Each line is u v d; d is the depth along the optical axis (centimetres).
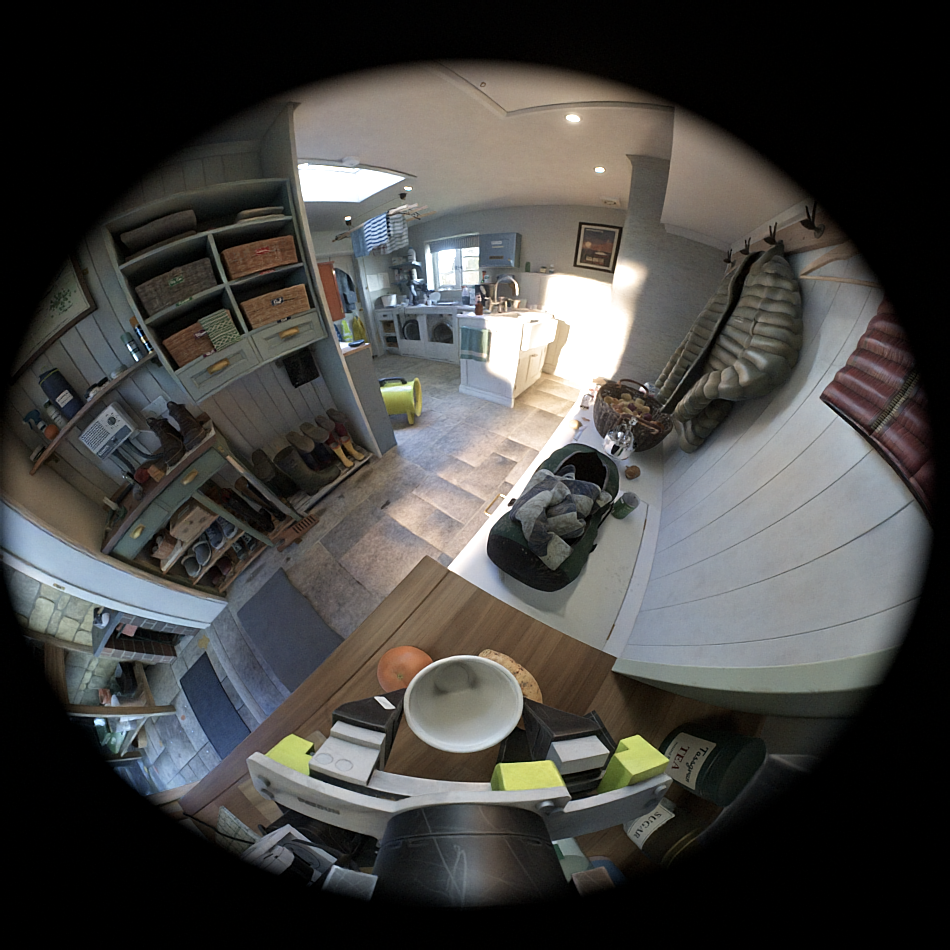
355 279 223.6
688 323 81.0
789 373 18.0
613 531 73.5
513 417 200.9
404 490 147.4
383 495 144.9
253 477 89.6
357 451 163.2
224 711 40.7
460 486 148.9
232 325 48.2
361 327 283.2
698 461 61.8
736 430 41.8
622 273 83.1
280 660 71.8
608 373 146.8
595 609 56.1
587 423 117.6
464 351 184.5
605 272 140.5
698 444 61.8
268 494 100.3
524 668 17.8
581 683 17.4
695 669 8.4
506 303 179.8
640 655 38.3
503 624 23.3
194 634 66.1
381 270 234.2
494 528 55.5
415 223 168.5
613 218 85.8
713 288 53.2
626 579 61.2
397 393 169.5
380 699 7.9
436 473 156.7
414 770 10.5
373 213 115.8
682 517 59.2
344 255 182.5
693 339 59.6
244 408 91.8
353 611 96.2
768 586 16.6
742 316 28.8
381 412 146.5
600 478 78.8
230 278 35.7
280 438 122.6
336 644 82.8
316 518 130.5
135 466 44.9
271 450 120.3
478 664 12.9
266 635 79.5
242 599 91.2
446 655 20.9
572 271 158.4
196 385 48.7
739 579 24.3
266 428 110.3
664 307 84.1
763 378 24.4
